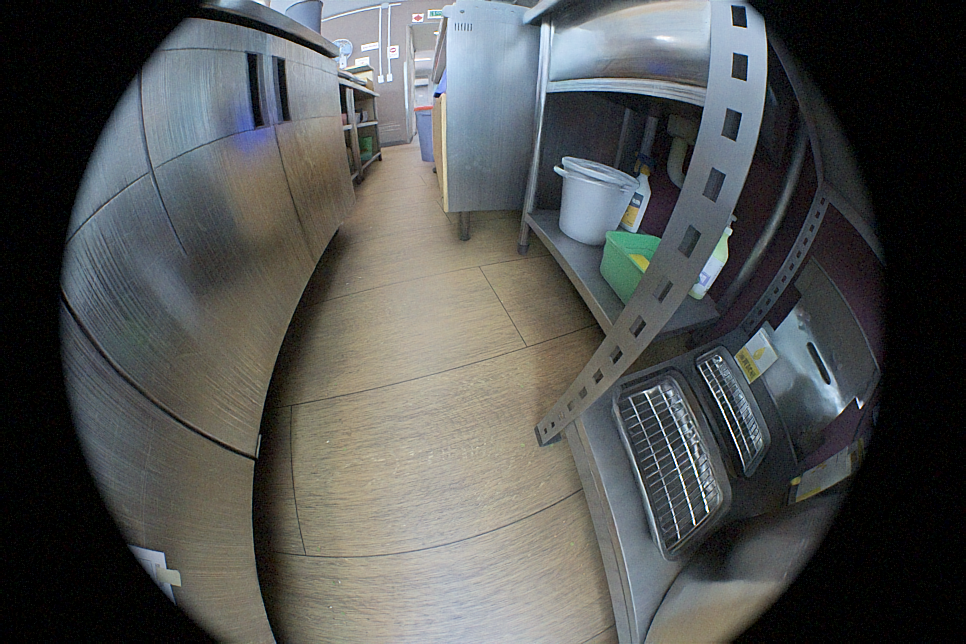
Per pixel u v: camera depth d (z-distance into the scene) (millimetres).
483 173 631
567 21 188
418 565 222
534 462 353
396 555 231
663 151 490
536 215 646
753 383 243
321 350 494
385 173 1636
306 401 403
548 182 677
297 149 365
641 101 272
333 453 340
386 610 149
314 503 267
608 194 423
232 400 200
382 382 452
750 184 240
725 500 114
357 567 201
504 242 833
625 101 329
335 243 837
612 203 438
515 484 328
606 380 193
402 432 385
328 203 585
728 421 193
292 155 351
